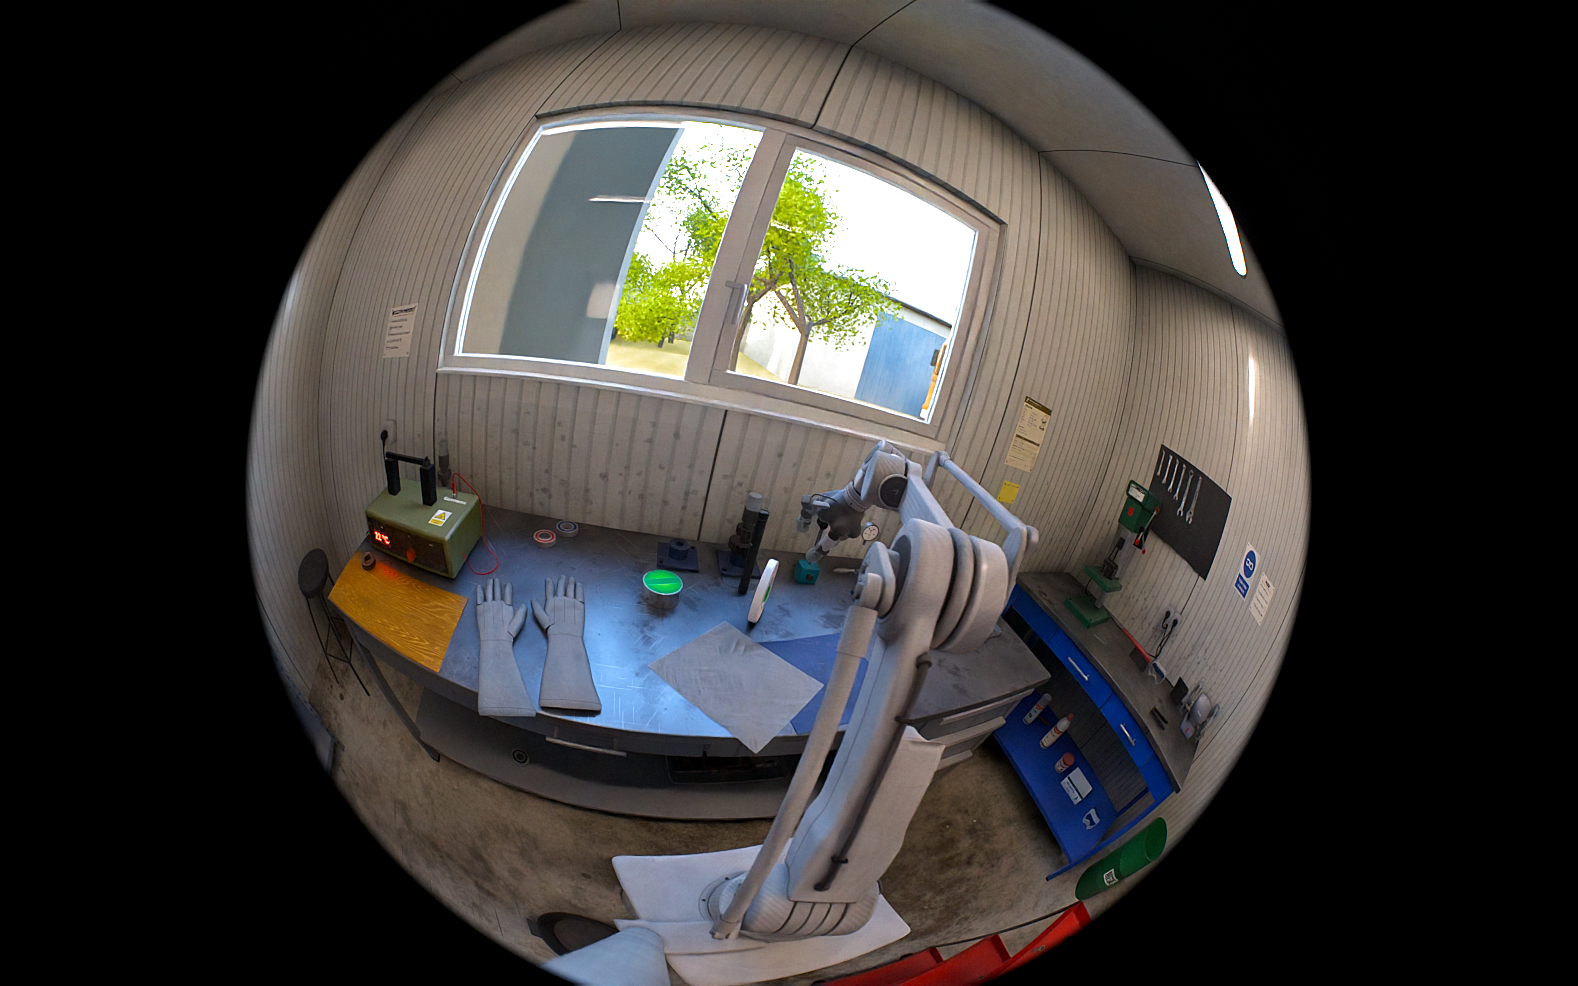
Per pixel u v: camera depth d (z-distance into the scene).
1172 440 1.157
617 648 0.760
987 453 1.404
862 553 1.453
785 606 1.074
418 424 0.866
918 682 0.244
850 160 0.902
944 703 0.821
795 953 0.151
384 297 0.578
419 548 0.634
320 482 0.636
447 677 0.465
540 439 1.030
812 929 0.139
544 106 0.463
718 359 1.119
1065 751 1.272
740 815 0.967
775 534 1.336
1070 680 1.615
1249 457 0.444
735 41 0.478
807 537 1.369
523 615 0.707
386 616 0.458
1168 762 0.319
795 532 1.350
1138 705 0.737
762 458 1.217
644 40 0.358
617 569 1.010
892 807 0.215
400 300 0.635
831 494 0.801
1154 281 1.033
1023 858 0.725
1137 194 0.477
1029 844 0.815
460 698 0.525
